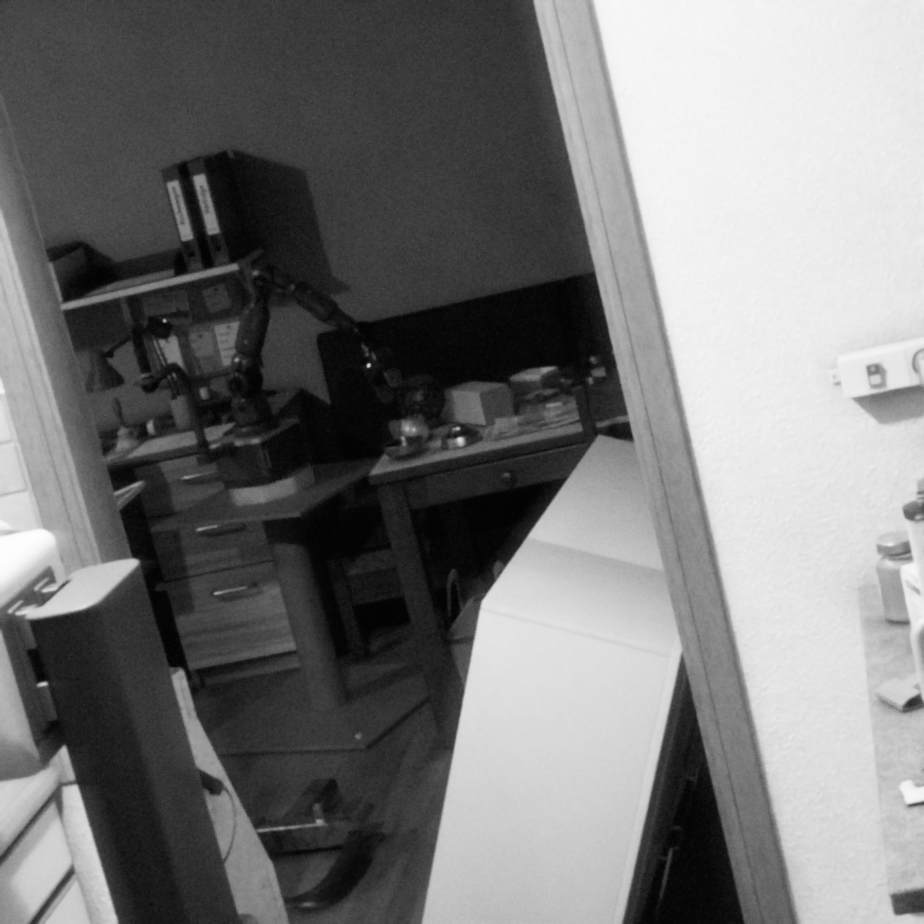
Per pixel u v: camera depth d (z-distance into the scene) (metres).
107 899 3.446
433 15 6.703
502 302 6.779
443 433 5.766
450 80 6.744
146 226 6.998
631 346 3.093
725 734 3.215
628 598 3.901
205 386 7.102
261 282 5.848
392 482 5.493
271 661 6.708
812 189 3.017
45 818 3.352
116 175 6.971
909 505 2.594
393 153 6.825
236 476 6.002
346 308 6.970
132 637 2.462
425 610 5.564
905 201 3.003
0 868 3.164
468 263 6.877
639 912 4.339
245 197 6.928
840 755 3.213
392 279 6.925
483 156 6.787
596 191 3.047
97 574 2.510
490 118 6.755
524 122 6.743
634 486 4.521
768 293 3.061
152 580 7.038
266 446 5.945
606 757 3.783
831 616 3.163
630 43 3.004
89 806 2.438
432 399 5.824
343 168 6.860
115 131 6.936
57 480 3.268
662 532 3.157
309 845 5.175
